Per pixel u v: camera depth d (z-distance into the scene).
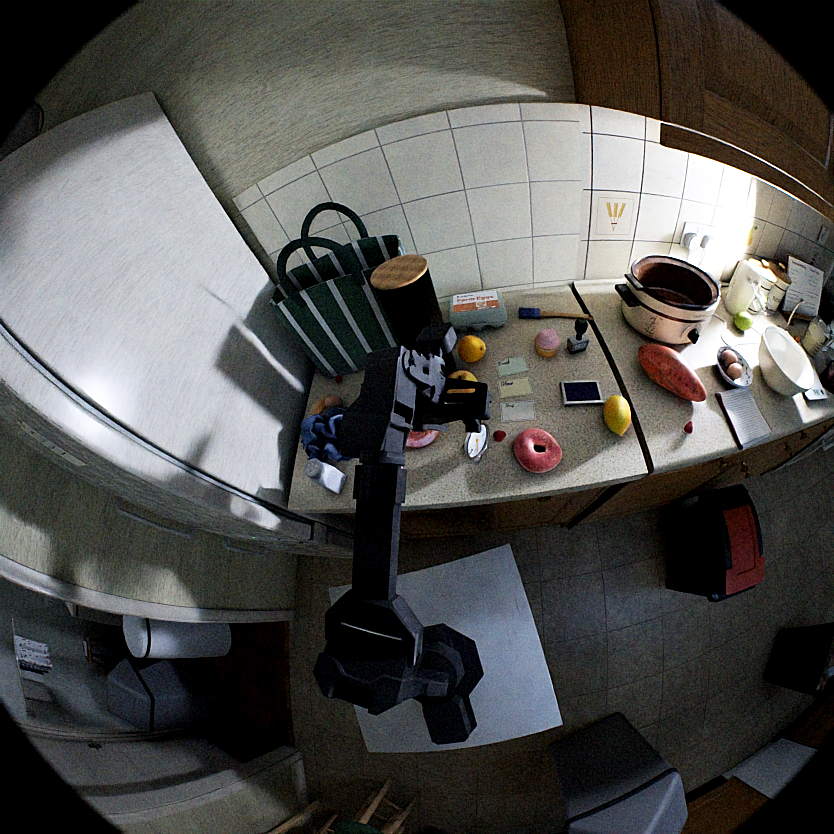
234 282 0.544
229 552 1.039
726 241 0.478
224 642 1.213
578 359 0.628
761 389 0.433
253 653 1.229
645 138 0.329
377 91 0.327
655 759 0.285
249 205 0.511
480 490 0.545
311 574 1.432
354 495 0.273
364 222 0.606
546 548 1.227
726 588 0.520
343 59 0.248
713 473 0.647
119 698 0.426
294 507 0.626
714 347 0.533
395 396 0.274
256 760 0.628
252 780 0.470
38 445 0.232
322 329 0.639
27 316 0.099
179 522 0.824
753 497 0.928
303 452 0.696
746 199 0.323
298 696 1.062
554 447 0.525
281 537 0.718
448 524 1.000
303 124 0.370
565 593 1.098
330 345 0.687
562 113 0.340
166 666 0.910
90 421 0.224
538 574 1.178
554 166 0.460
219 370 0.505
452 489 0.560
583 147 0.401
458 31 0.201
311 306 0.580
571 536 1.220
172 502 0.446
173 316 0.384
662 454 0.470
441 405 0.384
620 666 0.832
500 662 0.488
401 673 0.209
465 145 0.440
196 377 0.444
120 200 0.205
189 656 0.958
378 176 0.503
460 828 0.463
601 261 0.671
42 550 0.243
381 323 0.643
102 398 0.247
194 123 0.273
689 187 0.391
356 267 0.511
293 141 0.401
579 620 1.015
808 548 0.574
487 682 0.469
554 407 0.587
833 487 0.580
